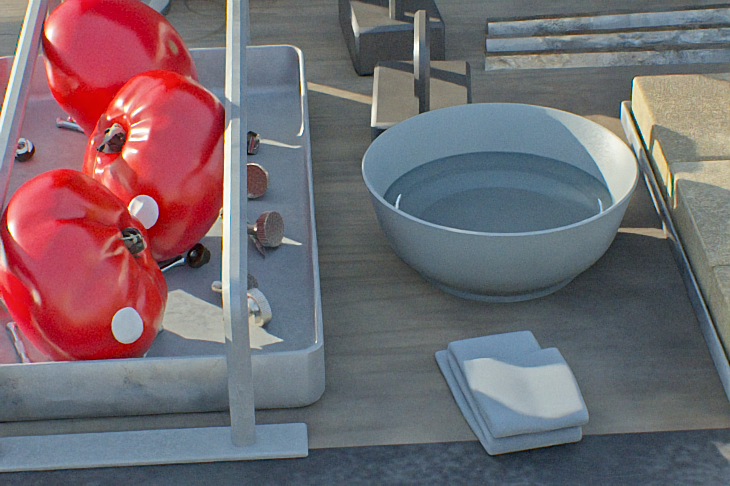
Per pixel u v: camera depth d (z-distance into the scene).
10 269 0.869
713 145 1.050
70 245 0.864
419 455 0.862
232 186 0.903
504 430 0.847
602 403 0.896
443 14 1.297
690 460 0.855
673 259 1.009
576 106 1.170
